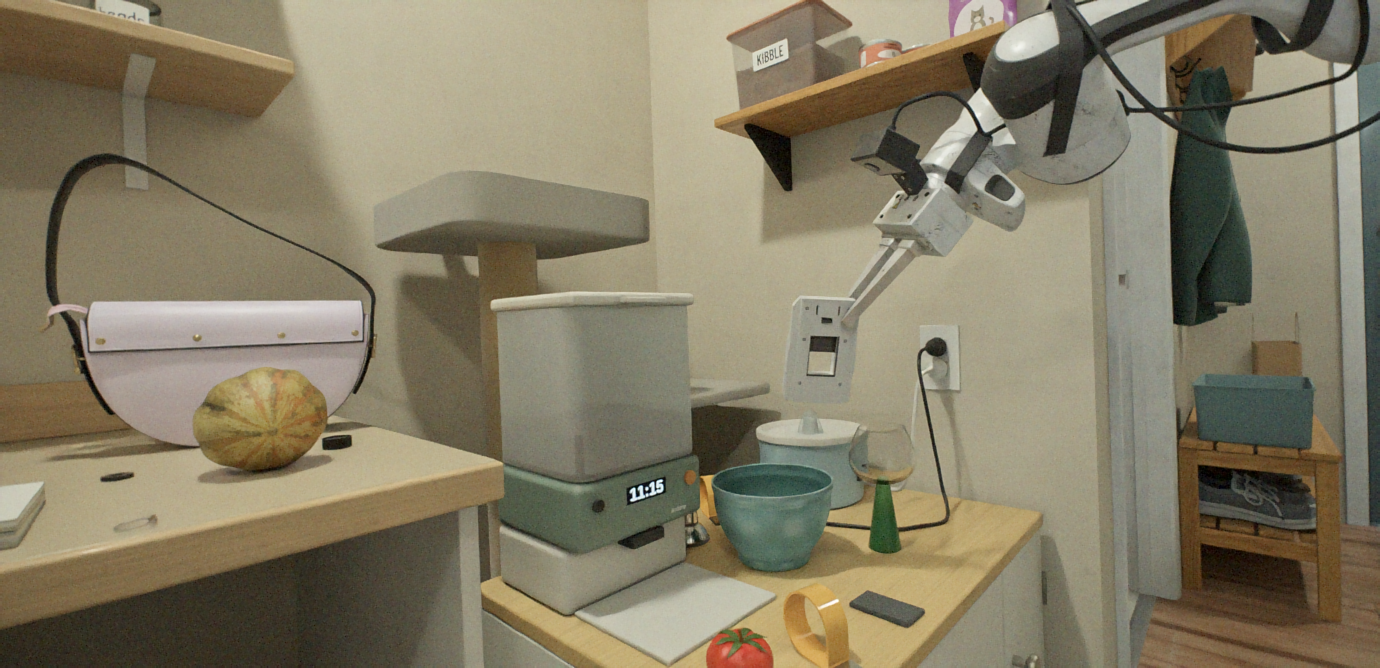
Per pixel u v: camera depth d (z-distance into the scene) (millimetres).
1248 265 1709
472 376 1158
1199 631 1559
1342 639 1492
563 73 1332
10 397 714
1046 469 932
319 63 977
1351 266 2236
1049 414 927
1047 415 929
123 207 802
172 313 629
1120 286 1794
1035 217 934
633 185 1479
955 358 1019
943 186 655
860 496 1000
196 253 856
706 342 1422
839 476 964
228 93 815
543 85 1293
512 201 803
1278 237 2378
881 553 781
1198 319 1827
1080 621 906
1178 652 1469
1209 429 1763
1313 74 2300
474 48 1177
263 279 914
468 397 1151
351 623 739
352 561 730
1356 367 2234
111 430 779
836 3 1161
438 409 1107
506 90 1227
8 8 584
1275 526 1715
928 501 990
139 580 351
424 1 1106
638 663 547
